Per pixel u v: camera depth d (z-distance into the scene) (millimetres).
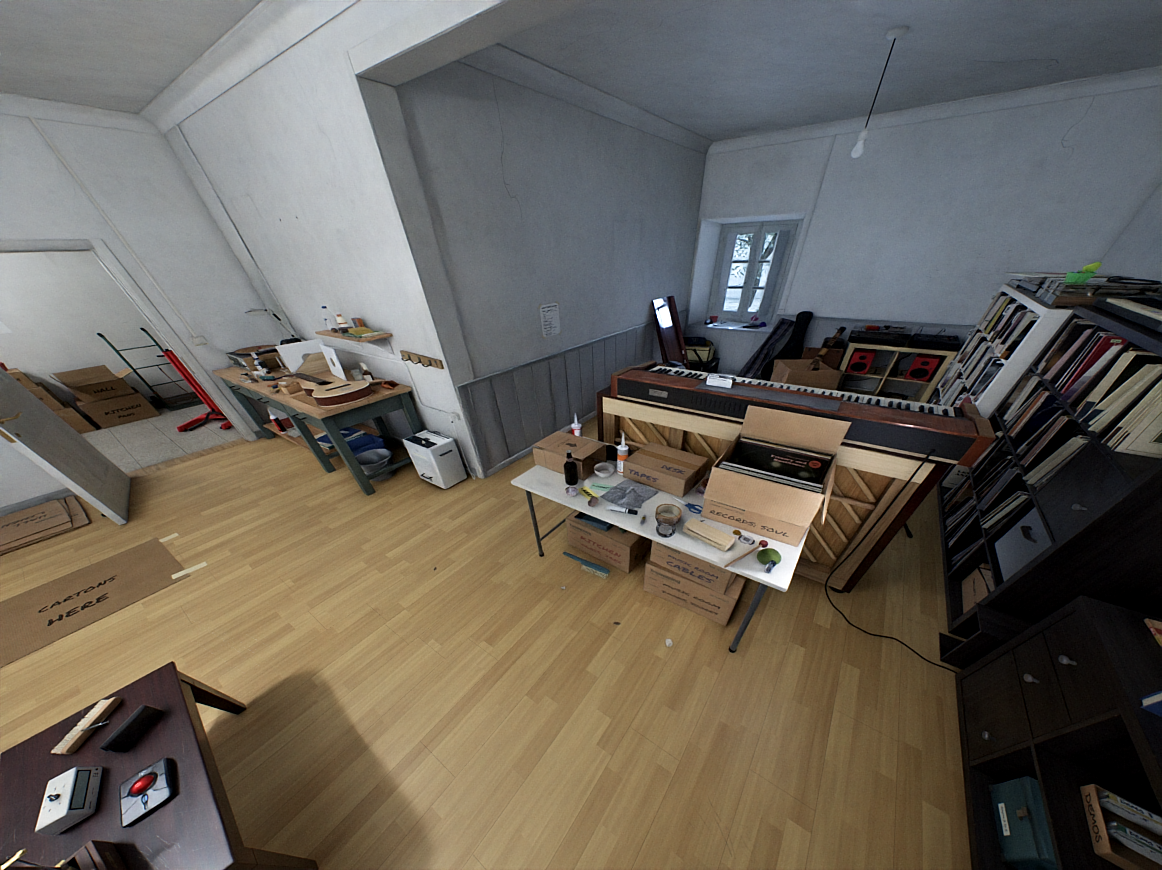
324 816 1192
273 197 2298
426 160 1793
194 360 3126
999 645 1378
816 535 1773
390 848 1123
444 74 1722
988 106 2736
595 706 1450
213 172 2524
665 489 1650
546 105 2188
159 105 2290
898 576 1953
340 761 1320
